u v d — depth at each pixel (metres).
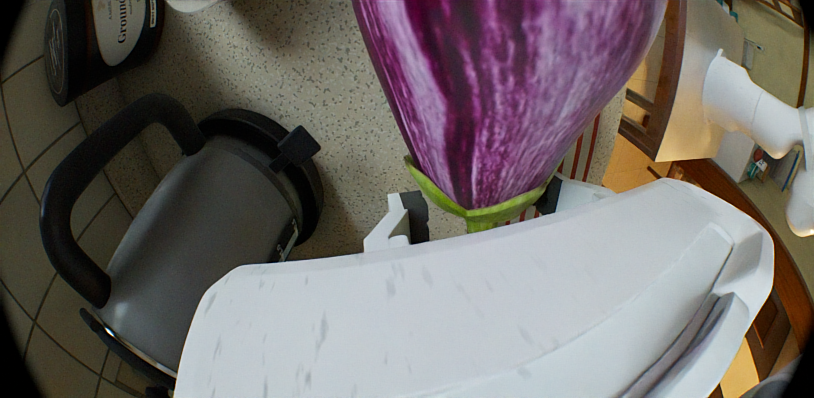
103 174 0.139
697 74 0.222
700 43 0.184
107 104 0.131
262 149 0.187
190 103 0.183
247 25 0.150
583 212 0.066
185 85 0.170
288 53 0.170
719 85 0.189
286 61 0.174
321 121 0.208
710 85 0.212
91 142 0.053
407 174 0.244
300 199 0.220
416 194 0.104
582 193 0.098
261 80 0.181
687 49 0.201
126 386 0.078
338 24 0.160
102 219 0.132
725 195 0.513
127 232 0.088
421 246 0.061
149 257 0.084
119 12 0.064
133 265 0.074
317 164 0.234
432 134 0.064
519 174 0.069
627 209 0.063
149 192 0.212
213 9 0.134
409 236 0.098
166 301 0.079
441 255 0.057
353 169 0.239
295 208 0.210
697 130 0.292
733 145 0.474
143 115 0.093
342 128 0.213
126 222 0.172
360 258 0.058
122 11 0.067
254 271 0.053
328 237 0.297
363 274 0.052
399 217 0.088
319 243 0.304
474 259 0.054
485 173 0.070
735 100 0.157
